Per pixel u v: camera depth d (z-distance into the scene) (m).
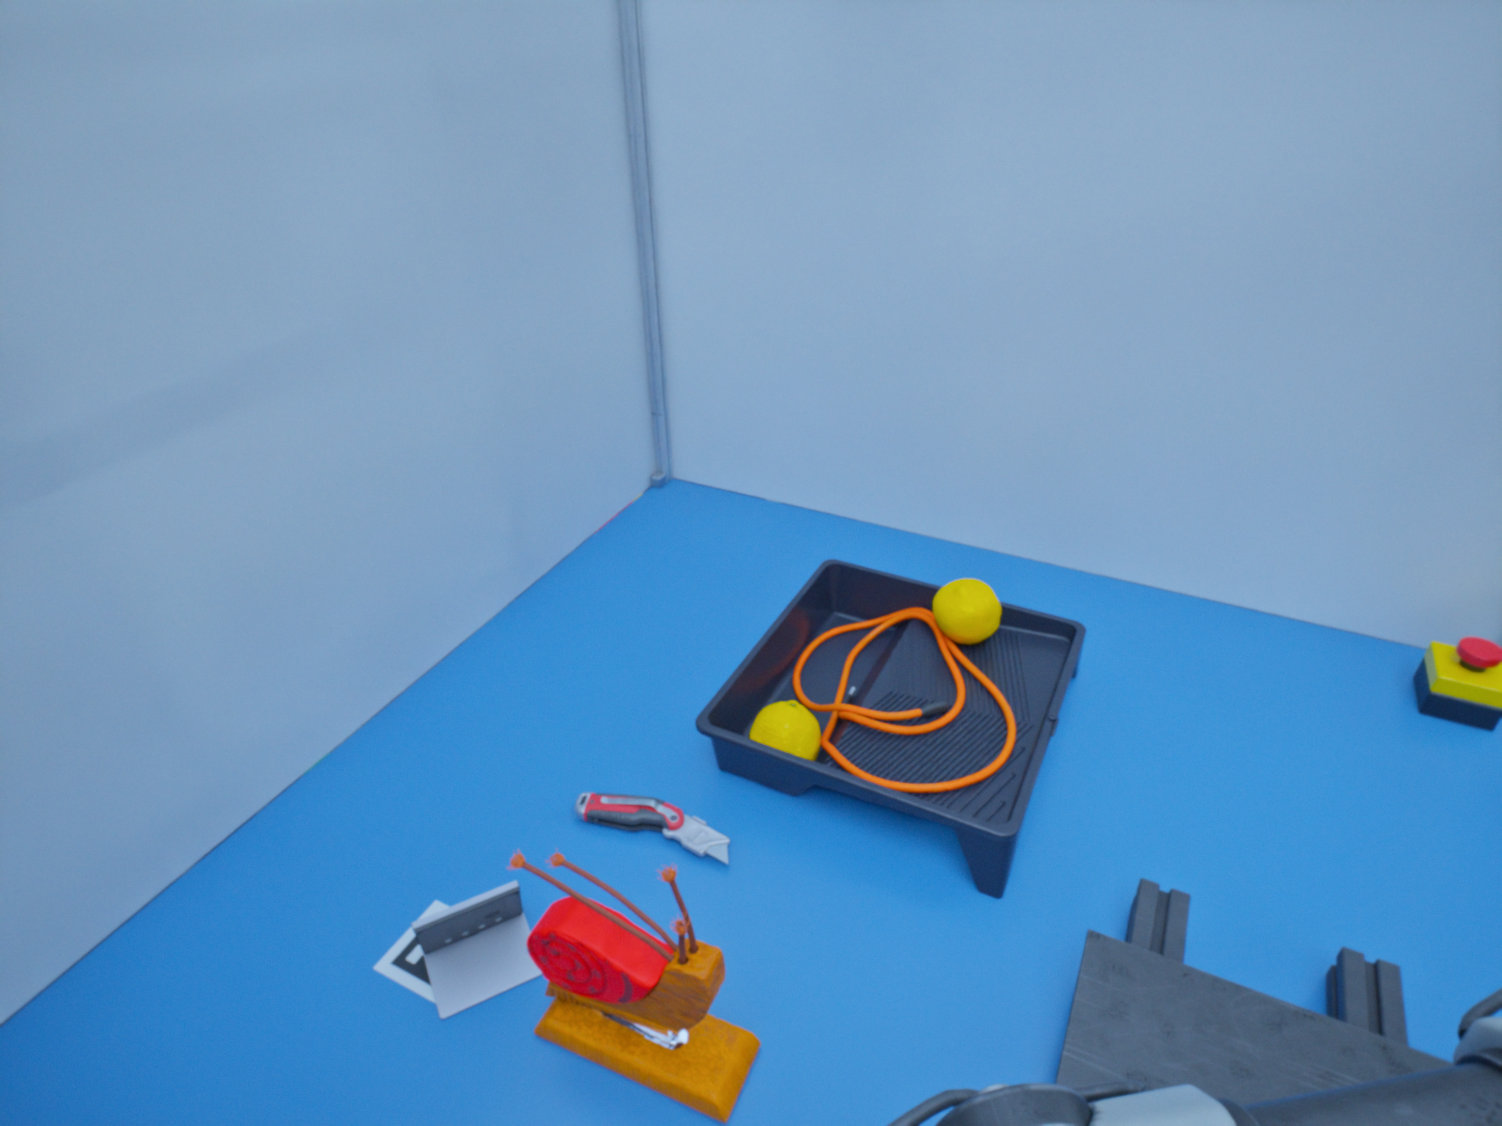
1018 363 1.132
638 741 0.978
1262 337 0.998
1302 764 0.936
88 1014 0.732
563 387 1.190
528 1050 0.702
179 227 0.705
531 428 1.150
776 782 0.902
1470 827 0.865
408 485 0.984
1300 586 1.116
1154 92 0.929
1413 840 0.854
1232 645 1.098
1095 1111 0.331
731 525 1.350
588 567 1.262
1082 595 1.189
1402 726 0.979
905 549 1.288
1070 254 1.042
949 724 0.926
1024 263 1.069
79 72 0.621
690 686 1.051
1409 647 1.089
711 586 1.219
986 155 1.029
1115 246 1.017
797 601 1.065
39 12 0.593
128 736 0.765
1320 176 0.903
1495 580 1.016
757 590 1.210
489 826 0.885
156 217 0.688
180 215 0.703
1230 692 1.028
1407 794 0.900
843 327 1.212
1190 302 1.012
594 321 1.217
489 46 0.942
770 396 1.316
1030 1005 0.725
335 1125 0.658
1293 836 0.860
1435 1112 0.324
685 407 1.394
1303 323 0.974
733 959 0.763
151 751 0.787
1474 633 1.054
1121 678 1.051
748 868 0.839
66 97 0.618
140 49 0.651
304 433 0.850
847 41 1.033
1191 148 0.939
